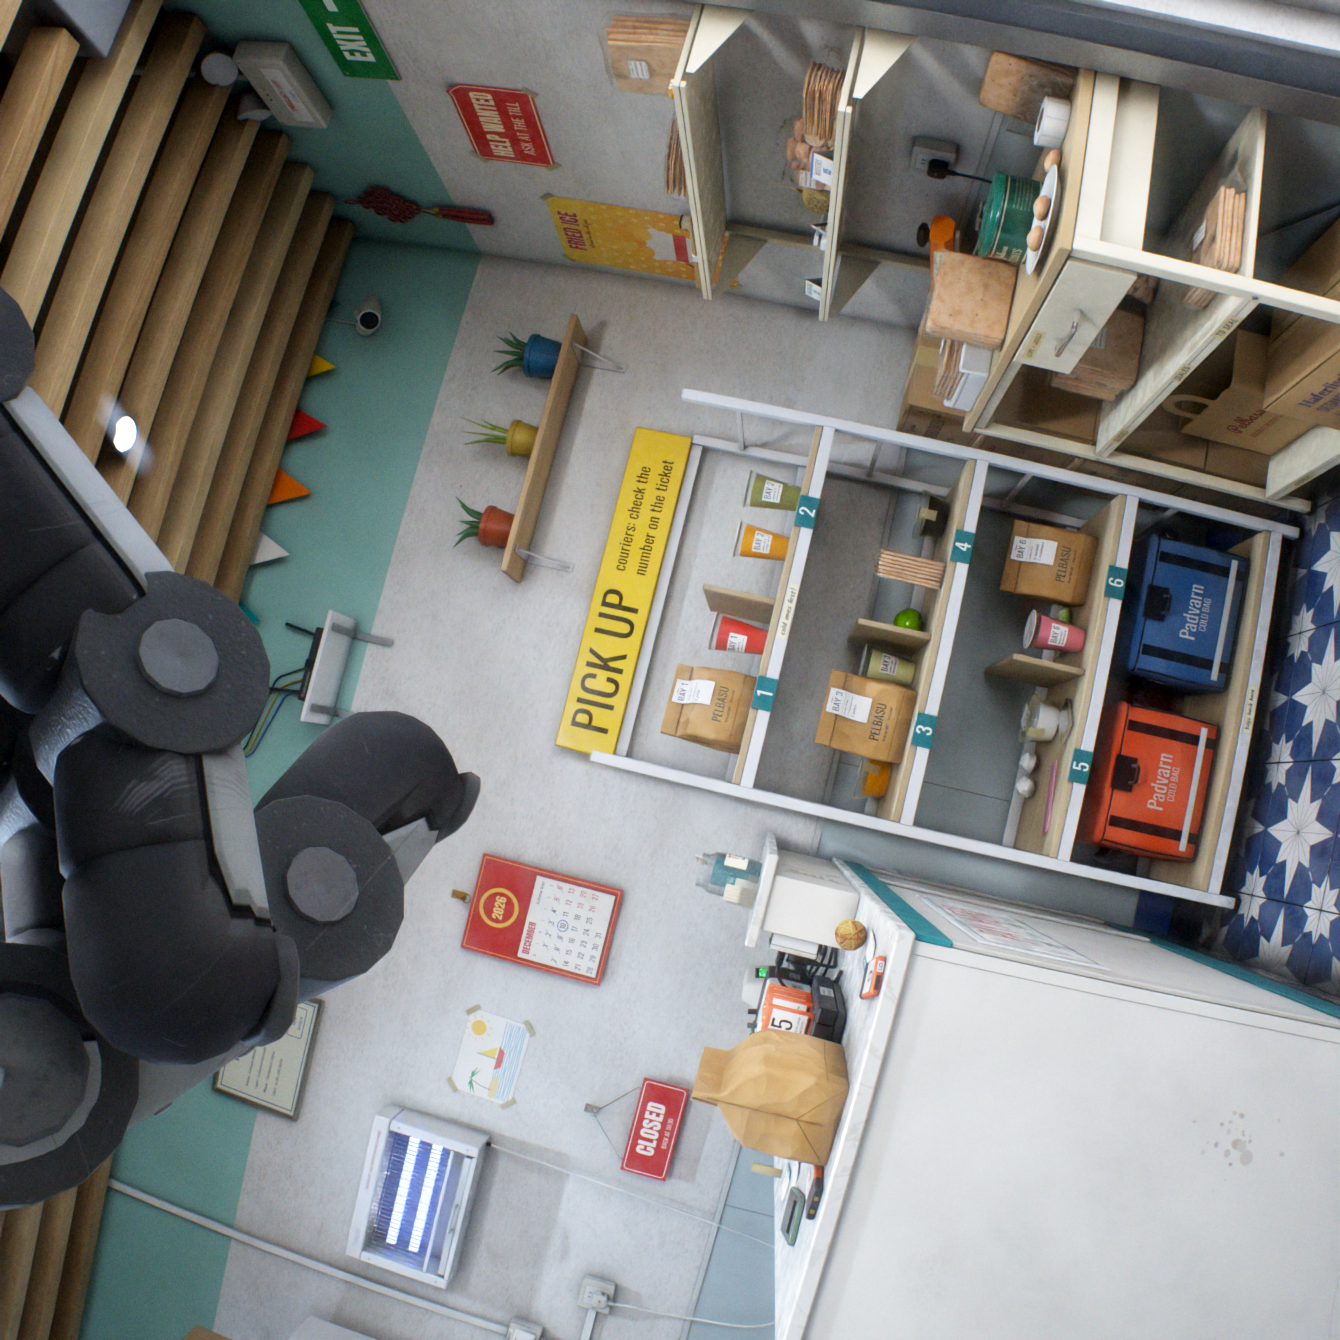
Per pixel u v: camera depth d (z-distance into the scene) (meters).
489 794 2.707
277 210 2.529
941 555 2.440
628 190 2.368
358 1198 2.506
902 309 2.628
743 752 2.280
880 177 2.061
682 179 1.978
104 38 1.701
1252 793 2.182
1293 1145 1.187
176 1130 2.693
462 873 2.690
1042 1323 1.196
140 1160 2.694
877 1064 1.256
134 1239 2.668
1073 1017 1.244
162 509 2.330
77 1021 0.077
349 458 2.870
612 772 2.677
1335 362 1.580
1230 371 2.099
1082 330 1.669
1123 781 2.220
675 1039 2.576
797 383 2.747
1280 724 2.120
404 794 0.112
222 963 0.069
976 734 2.580
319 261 2.825
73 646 0.071
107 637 0.073
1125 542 2.233
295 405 2.820
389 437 2.863
